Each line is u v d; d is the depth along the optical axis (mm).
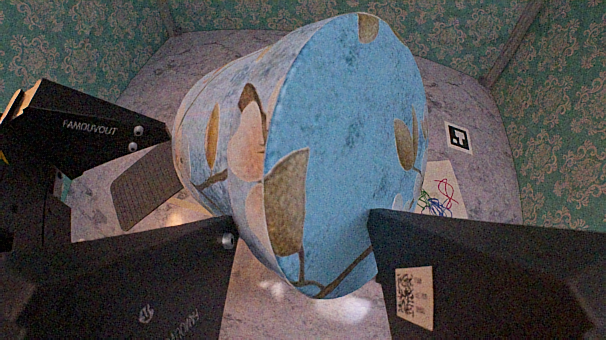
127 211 424
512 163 462
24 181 59
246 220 75
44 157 80
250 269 381
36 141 68
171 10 653
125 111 103
